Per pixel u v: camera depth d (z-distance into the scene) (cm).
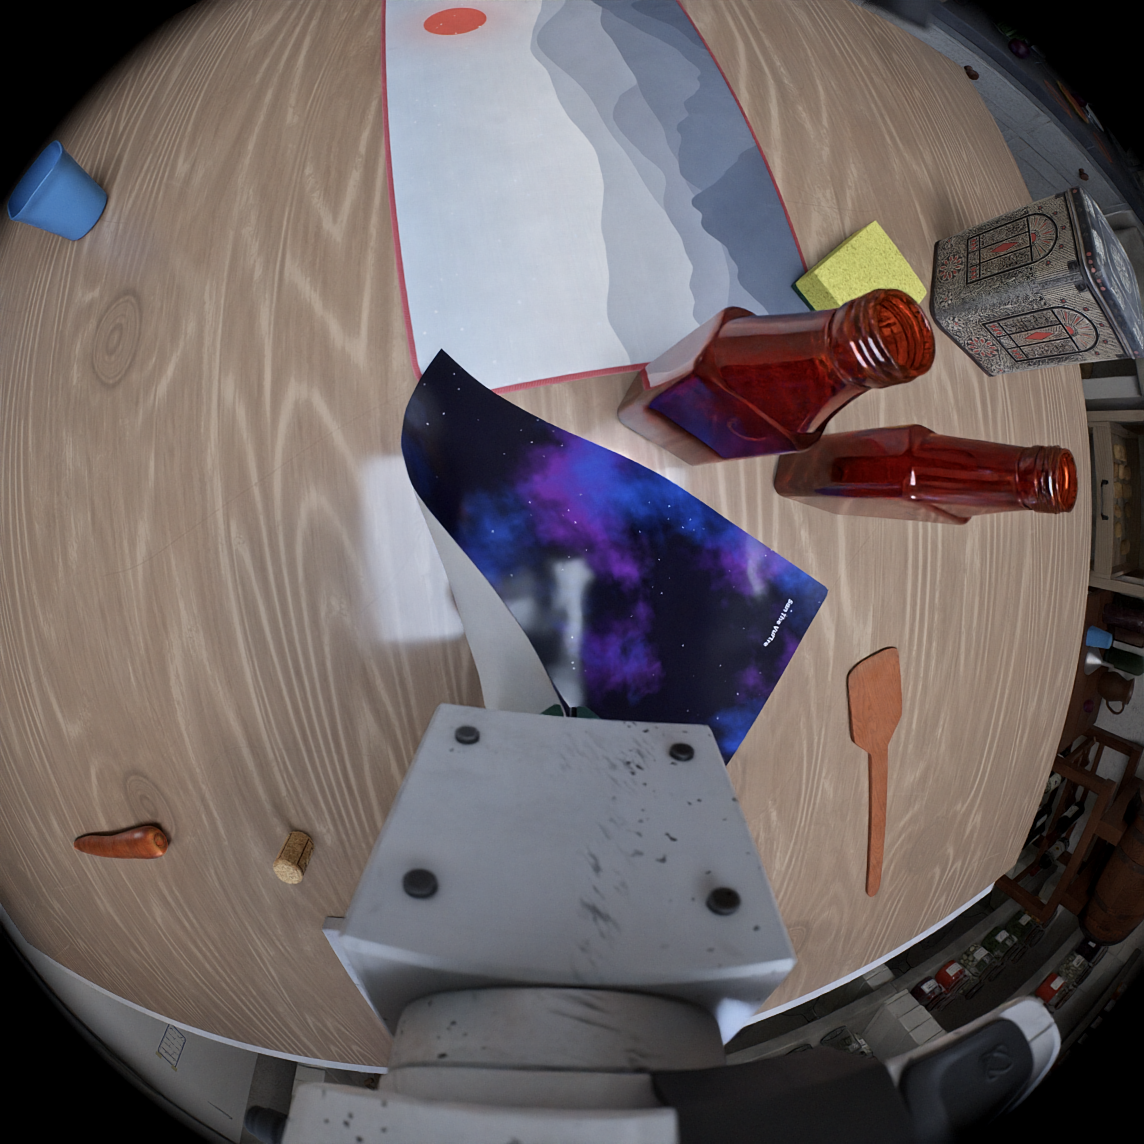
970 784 41.0
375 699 28.5
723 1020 6.4
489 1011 5.2
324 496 26.5
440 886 7.2
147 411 23.1
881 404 32.2
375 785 29.2
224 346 23.8
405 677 28.7
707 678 32.0
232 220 22.2
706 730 13.0
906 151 30.0
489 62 23.1
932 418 33.3
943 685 37.2
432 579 28.3
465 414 26.0
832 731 35.1
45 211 11.5
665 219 27.5
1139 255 51.0
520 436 27.5
